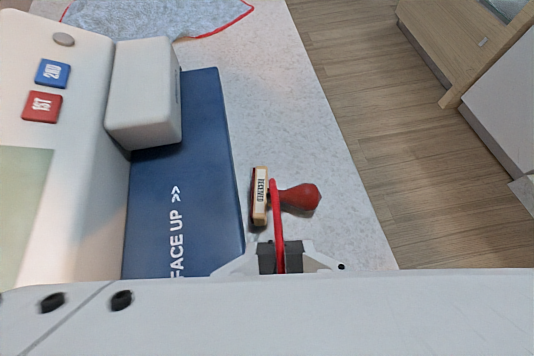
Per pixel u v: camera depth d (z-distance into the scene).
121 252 0.212
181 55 0.404
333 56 1.751
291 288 0.069
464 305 0.058
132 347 0.053
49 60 0.216
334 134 0.320
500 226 1.151
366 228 0.260
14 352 0.056
